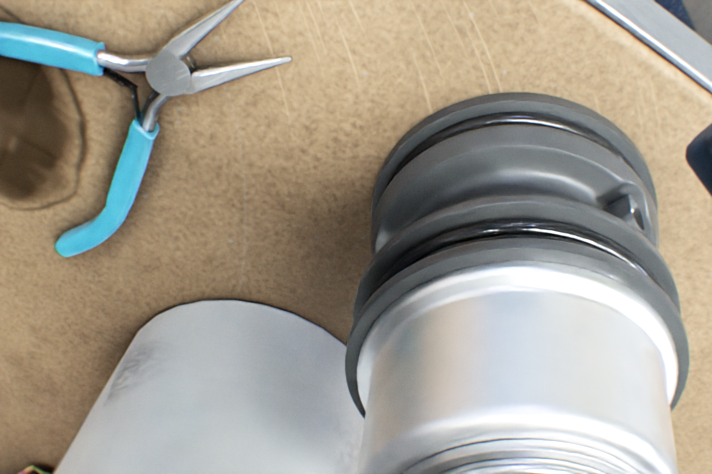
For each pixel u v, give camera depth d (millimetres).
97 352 347
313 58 255
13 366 362
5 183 296
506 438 175
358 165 277
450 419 177
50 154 286
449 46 248
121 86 267
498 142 240
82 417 377
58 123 278
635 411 180
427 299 207
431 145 255
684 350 215
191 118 272
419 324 206
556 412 172
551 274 199
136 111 265
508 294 199
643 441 175
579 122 252
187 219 298
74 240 297
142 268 315
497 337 190
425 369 192
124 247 309
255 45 254
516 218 214
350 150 274
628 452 175
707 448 347
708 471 356
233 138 275
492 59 249
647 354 200
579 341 188
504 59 248
